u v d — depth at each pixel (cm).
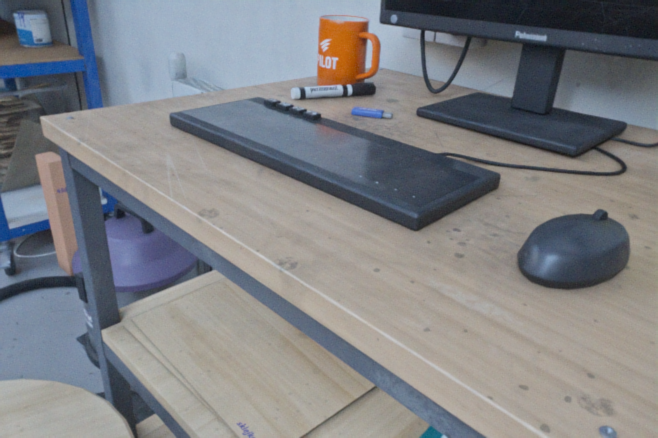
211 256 46.2
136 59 177.1
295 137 57.7
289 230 42.3
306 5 115.6
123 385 83.1
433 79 95.4
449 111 71.7
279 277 37.7
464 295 35.5
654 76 73.6
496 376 28.8
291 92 78.3
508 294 35.8
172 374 69.4
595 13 60.7
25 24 188.7
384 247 40.6
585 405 27.3
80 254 72.7
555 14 63.6
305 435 61.9
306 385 68.0
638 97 75.6
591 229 37.8
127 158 54.1
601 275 36.7
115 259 131.1
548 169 56.7
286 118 63.8
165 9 155.8
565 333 32.4
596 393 28.1
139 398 133.0
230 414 63.3
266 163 53.5
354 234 42.2
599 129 66.3
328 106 75.8
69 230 186.9
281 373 69.7
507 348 30.9
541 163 59.1
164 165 53.0
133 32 173.2
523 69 71.5
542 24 65.0
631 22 58.6
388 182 47.8
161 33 161.2
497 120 68.5
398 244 41.2
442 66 96.2
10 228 187.7
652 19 57.2
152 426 91.8
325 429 62.8
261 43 129.8
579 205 49.5
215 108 66.0
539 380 28.7
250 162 54.9
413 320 32.8
